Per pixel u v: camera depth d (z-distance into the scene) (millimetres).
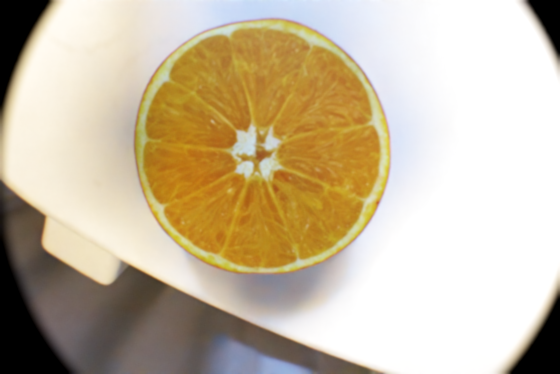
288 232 74
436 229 111
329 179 71
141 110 66
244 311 117
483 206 109
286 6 89
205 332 218
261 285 114
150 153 69
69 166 99
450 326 125
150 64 91
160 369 166
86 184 101
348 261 113
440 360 131
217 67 64
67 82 91
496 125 101
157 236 107
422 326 124
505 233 113
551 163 106
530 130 102
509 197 109
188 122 67
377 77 95
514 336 131
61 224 107
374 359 128
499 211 110
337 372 254
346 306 119
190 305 237
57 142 96
